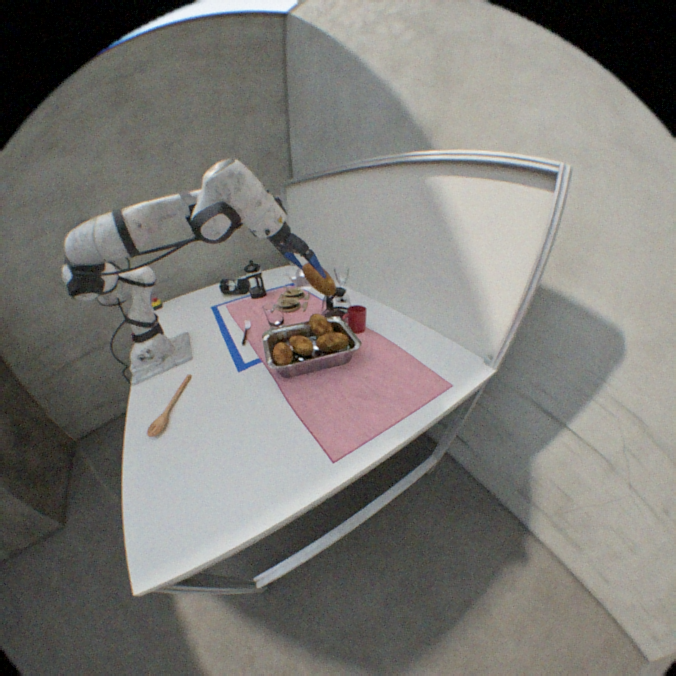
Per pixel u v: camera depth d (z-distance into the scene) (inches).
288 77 31.36
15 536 23.23
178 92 21.61
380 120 27.75
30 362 36.94
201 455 20.67
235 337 36.86
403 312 41.84
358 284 49.25
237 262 68.18
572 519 31.79
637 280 13.19
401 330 37.22
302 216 54.26
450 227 25.95
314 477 19.30
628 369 18.20
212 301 50.95
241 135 41.47
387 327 37.94
